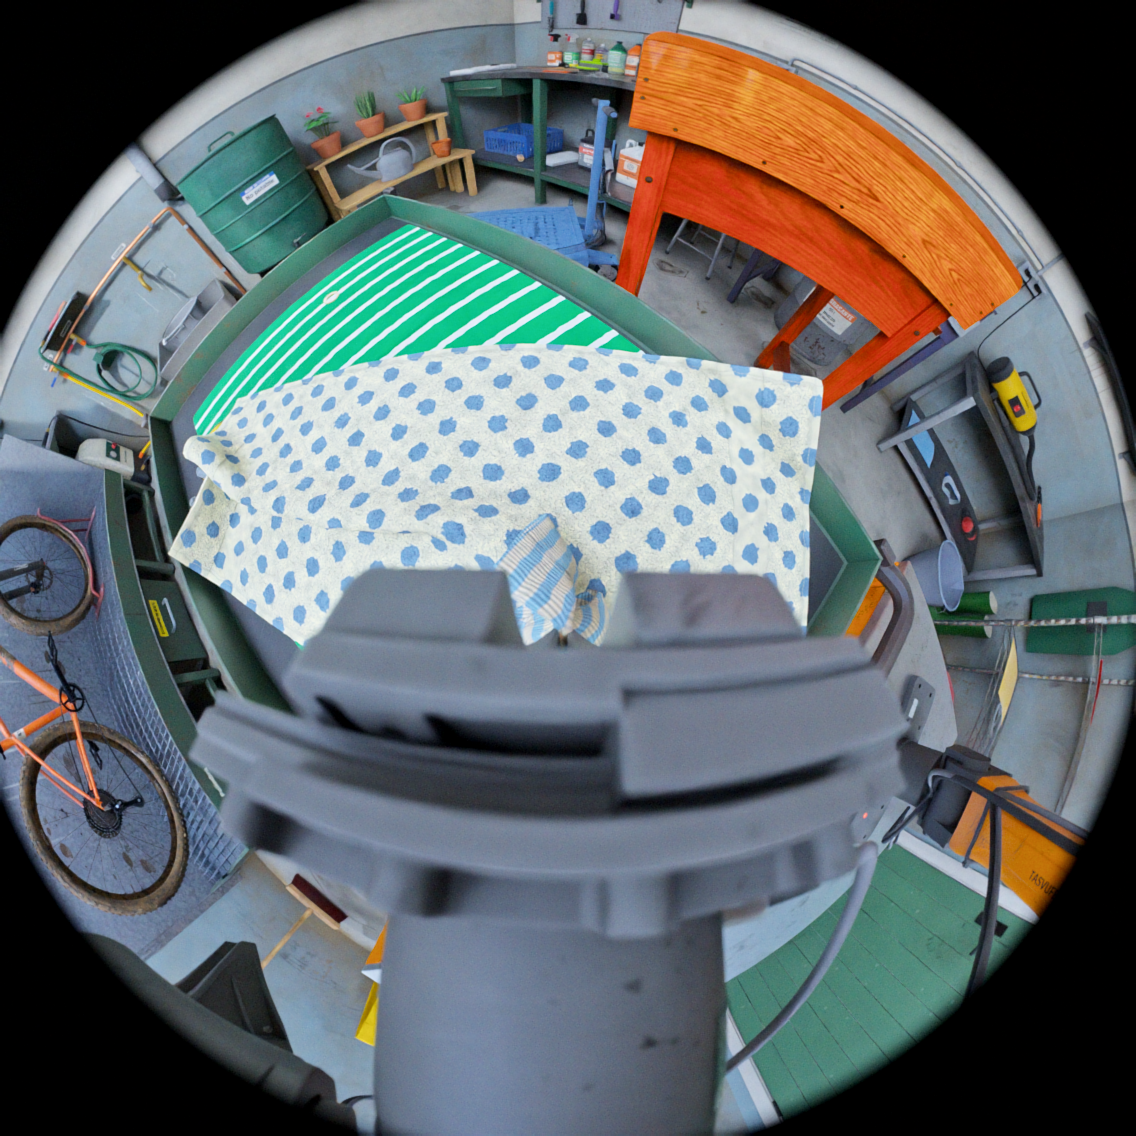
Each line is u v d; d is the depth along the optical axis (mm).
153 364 722
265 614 211
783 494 228
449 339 239
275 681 211
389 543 218
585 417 229
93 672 534
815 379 162
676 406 232
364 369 230
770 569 222
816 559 228
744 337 1116
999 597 676
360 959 727
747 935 187
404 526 197
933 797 121
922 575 861
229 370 237
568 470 225
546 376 232
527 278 247
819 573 227
